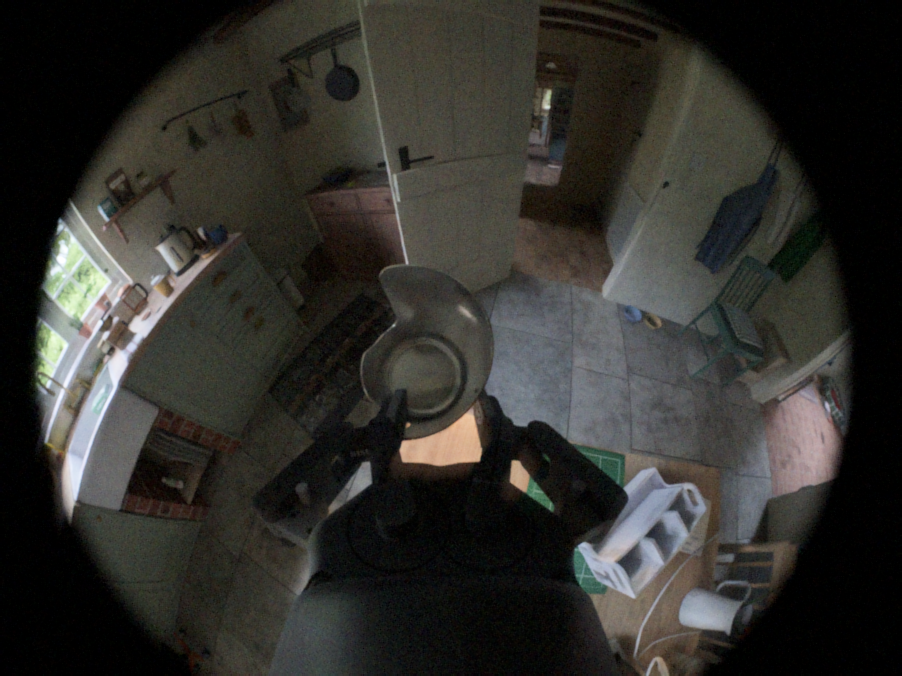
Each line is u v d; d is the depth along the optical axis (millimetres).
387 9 290
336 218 1446
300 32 520
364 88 902
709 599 170
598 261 2004
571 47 1139
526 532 58
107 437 405
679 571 263
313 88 893
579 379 1358
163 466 943
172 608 490
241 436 1263
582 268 1942
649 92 923
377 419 112
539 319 1630
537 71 3444
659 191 911
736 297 1082
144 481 664
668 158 752
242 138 978
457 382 269
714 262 968
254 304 1186
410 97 614
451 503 69
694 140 573
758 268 755
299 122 1112
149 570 447
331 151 1317
